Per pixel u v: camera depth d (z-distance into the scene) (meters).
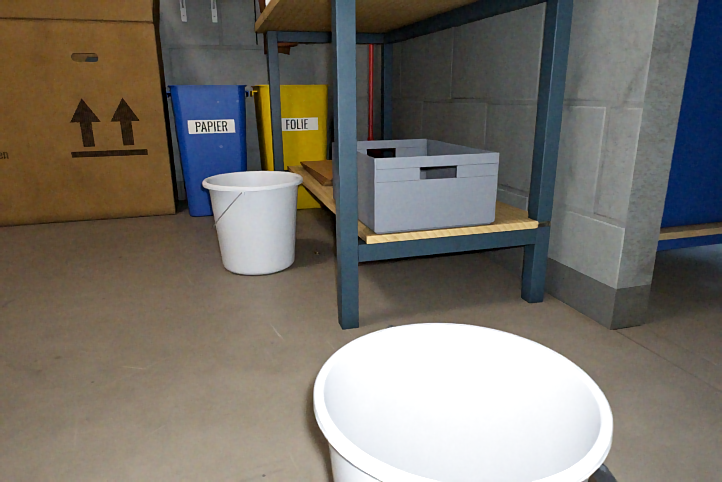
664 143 1.033
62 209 2.128
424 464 0.652
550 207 1.213
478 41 1.561
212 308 1.266
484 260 1.607
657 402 0.867
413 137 2.131
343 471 0.441
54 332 1.146
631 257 1.091
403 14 1.613
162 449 0.764
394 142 1.478
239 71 2.483
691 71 1.211
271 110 2.076
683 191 1.306
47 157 2.060
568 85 1.190
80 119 2.057
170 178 2.216
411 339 0.616
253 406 0.867
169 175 2.211
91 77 2.027
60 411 0.859
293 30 1.991
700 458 0.734
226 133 2.141
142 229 2.019
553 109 1.142
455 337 0.617
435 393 0.633
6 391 0.918
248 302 1.301
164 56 2.373
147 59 2.066
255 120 2.567
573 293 1.237
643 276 1.116
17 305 1.296
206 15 2.376
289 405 0.869
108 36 2.005
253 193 1.392
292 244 1.536
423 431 0.643
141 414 0.848
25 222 2.102
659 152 1.035
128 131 2.118
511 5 1.238
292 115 2.195
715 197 1.343
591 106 1.127
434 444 0.647
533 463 0.577
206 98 2.076
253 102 2.541
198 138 2.116
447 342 0.619
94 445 0.774
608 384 0.921
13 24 1.908
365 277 1.469
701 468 0.715
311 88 2.182
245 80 2.502
